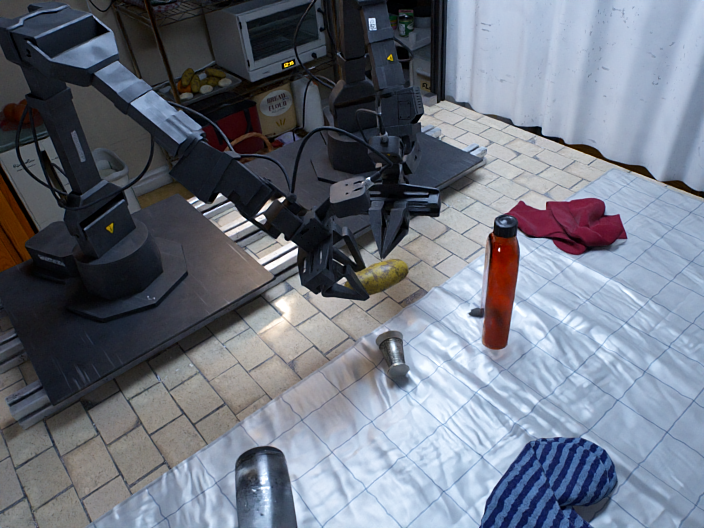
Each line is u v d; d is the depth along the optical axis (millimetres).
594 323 867
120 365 824
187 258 1005
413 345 869
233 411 802
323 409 792
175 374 862
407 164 878
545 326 869
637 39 1070
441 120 1438
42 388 817
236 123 2672
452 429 752
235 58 2614
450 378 812
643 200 1110
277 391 823
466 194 1174
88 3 2387
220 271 970
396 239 848
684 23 1011
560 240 1031
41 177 2237
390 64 893
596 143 1269
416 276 991
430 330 885
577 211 1064
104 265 881
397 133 909
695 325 857
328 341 890
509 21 1280
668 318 871
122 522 688
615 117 1180
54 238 990
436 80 1475
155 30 2170
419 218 1122
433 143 1256
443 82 1488
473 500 676
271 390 825
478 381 807
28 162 2180
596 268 967
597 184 1164
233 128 2669
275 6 2498
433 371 827
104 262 880
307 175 1192
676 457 698
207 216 1172
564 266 981
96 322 897
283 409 797
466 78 1467
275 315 944
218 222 1165
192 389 837
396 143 799
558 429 737
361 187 694
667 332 849
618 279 942
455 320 902
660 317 873
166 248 1018
